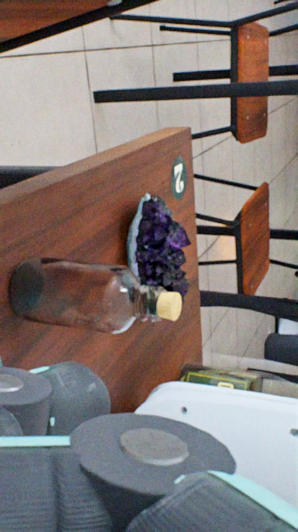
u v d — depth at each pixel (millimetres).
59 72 1620
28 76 1492
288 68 2176
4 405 117
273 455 412
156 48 2209
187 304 612
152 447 74
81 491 65
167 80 2333
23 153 1499
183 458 72
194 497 63
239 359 3837
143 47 2103
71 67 1675
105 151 467
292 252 5398
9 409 117
